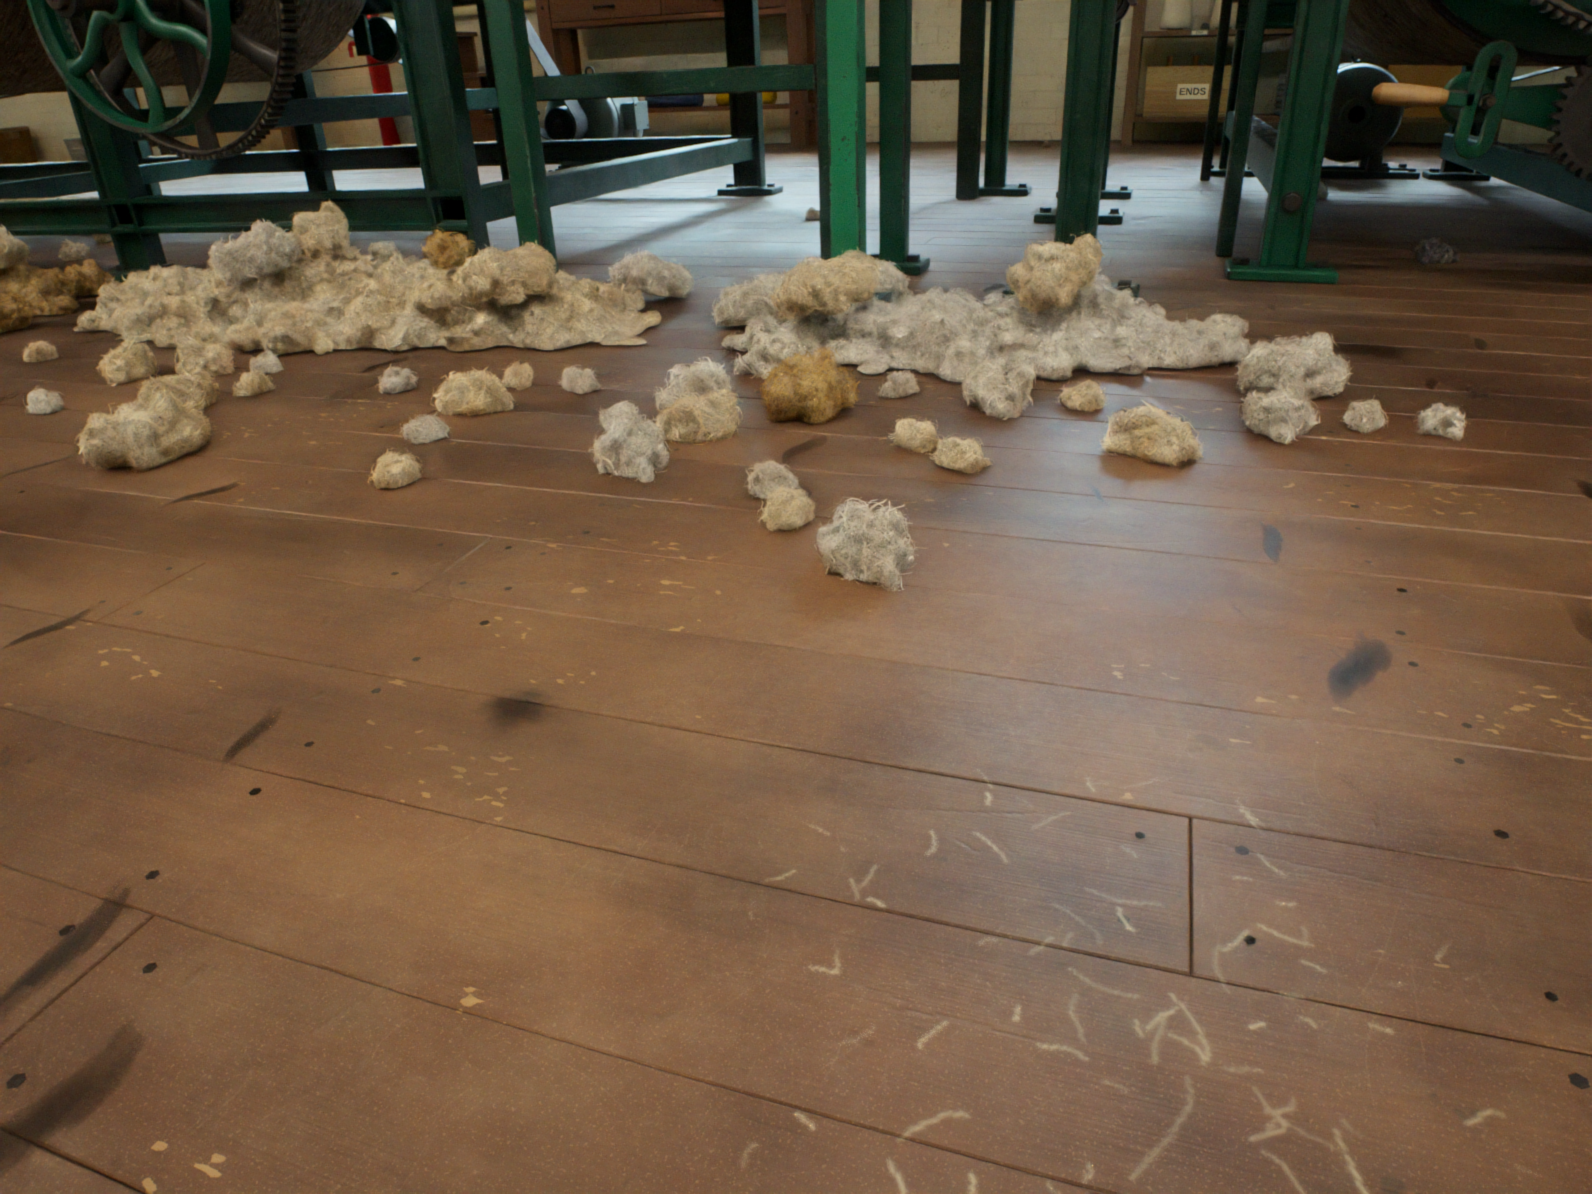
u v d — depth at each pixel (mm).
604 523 818
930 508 821
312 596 719
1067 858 456
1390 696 559
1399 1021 370
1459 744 518
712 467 925
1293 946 404
